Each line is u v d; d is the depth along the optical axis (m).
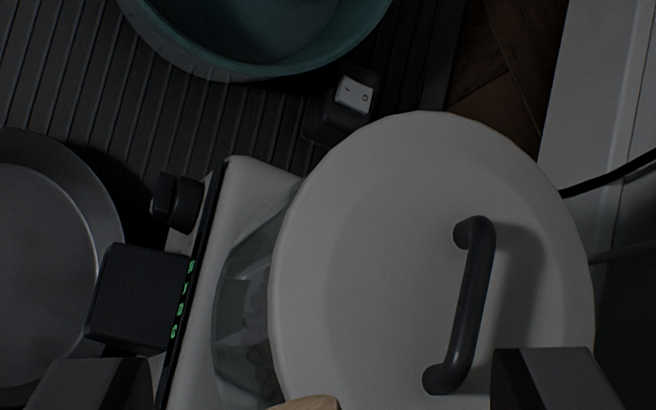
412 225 0.618
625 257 0.895
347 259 0.606
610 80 0.956
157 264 0.813
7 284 0.887
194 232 0.822
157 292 0.807
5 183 0.896
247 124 0.962
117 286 0.818
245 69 0.871
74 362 0.098
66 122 0.919
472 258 0.595
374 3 0.921
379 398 0.601
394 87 1.003
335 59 0.894
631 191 0.913
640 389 0.830
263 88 0.969
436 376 0.593
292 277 0.602
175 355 0.778
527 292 0.632
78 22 0.931
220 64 0.867
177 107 0.946
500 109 1.037
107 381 0.094
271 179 0.804
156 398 0.778
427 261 0.618
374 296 0.607
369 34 1.003
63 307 0.897
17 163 0.899
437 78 1.017
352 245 0.607
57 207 0.905
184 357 0.774
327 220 0.608
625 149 0.928
